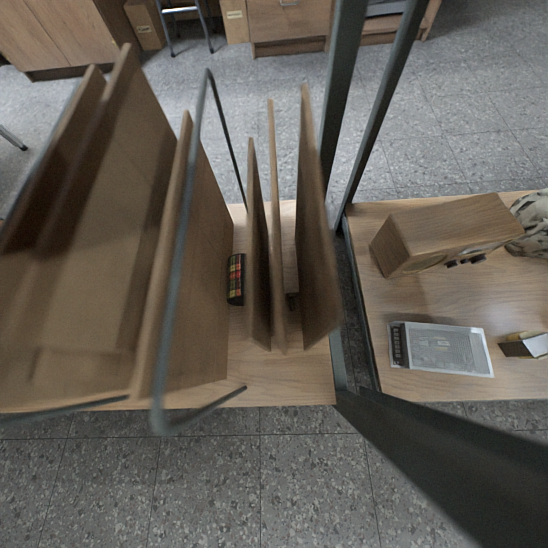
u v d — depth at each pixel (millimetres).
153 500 590
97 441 650
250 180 346
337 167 991
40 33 1220
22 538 578
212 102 1235
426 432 202
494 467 134
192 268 356
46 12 1149
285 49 1350
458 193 895
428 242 488
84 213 210
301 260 452
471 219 503
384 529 539
